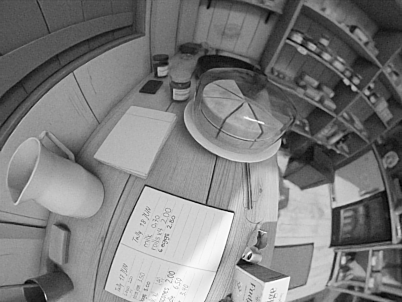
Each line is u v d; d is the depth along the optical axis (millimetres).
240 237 266
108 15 176
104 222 232
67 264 147
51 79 146
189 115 308
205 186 316
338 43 462
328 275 789
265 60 775
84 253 181
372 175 789
